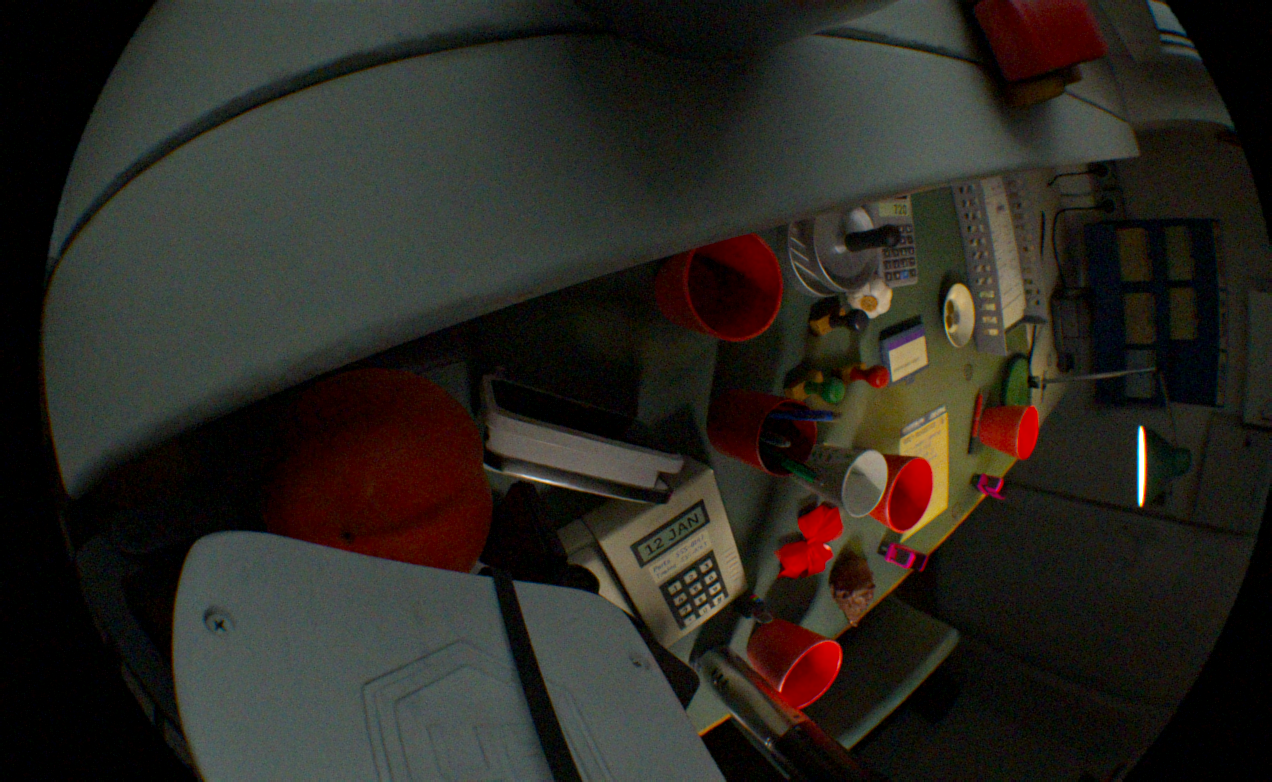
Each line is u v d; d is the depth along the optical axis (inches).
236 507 3.05
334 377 5.10
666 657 5.04
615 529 16.64
